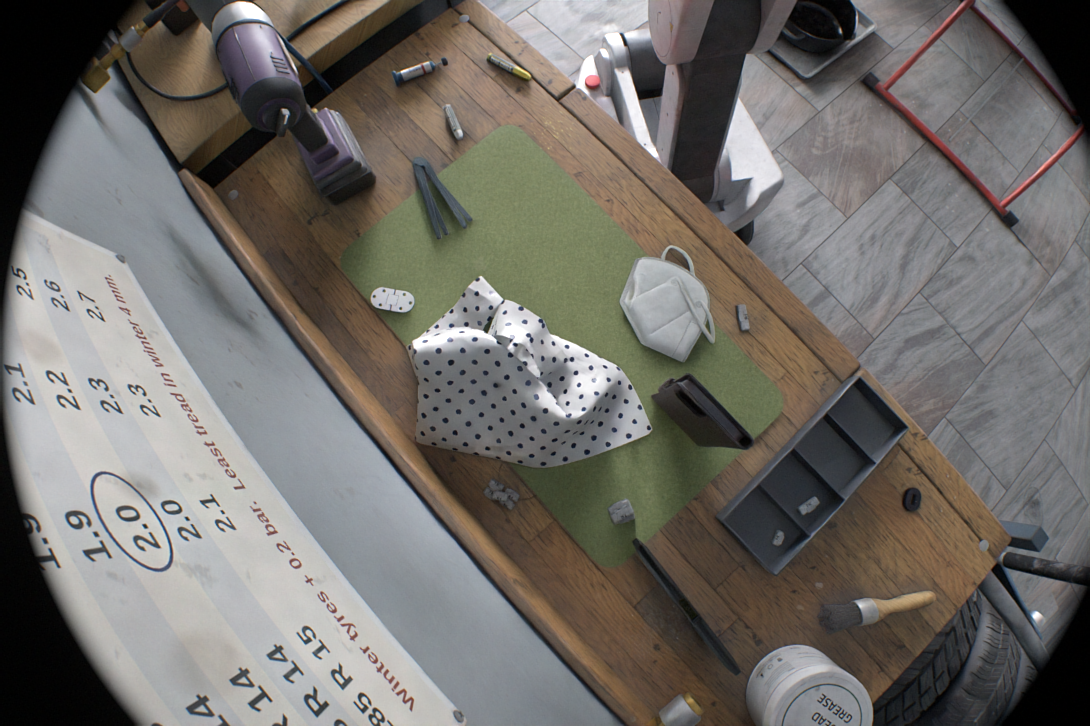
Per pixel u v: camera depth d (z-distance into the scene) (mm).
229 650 190
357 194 702
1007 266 1565
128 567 175
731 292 674
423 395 607
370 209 697
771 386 649
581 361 635
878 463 605
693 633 603
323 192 657
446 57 739
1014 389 1495
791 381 653
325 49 695
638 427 638
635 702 560
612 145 711
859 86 1679
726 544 620
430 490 566
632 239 687
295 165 711
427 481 569
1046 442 1467
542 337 601
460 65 736
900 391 1498
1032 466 1453
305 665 222
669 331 651
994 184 1617
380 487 497
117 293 309
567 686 495
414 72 718
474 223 689
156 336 320
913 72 1693
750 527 621
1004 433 1472
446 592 439
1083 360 1509
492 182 699
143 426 246
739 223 1290
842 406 644
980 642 796
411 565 423
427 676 302
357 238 690
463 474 637
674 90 923
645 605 609
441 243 685
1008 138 1651
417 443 643
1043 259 1570
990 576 639
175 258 458
